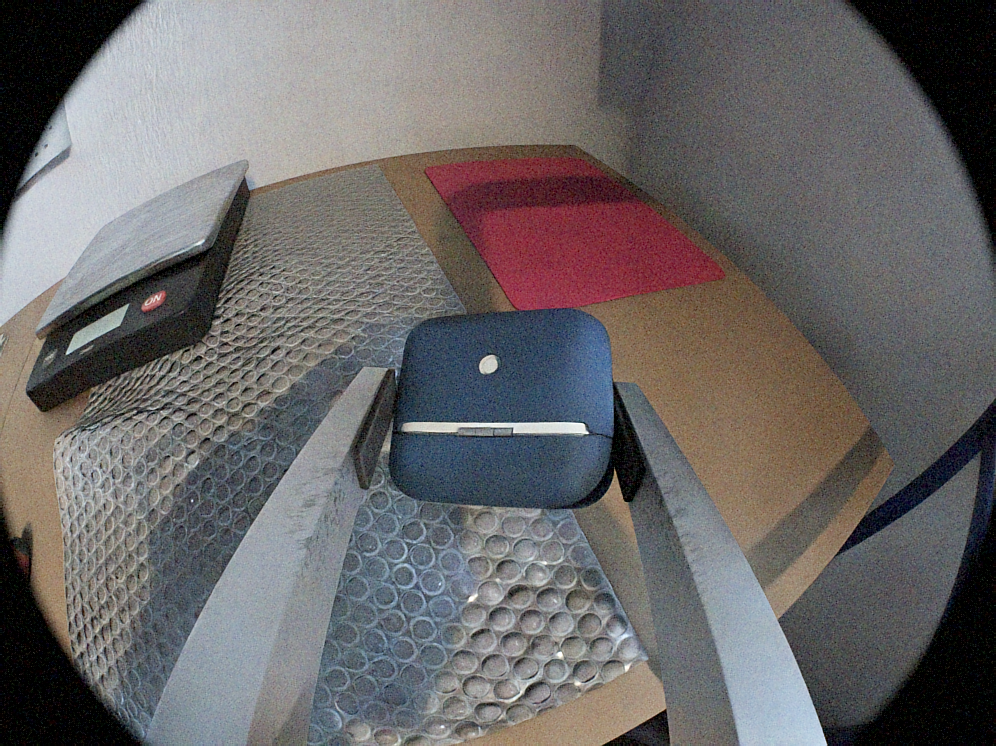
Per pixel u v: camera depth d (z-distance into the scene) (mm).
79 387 156
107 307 178
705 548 54
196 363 196
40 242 221
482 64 378
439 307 237
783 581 135
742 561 51
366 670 111
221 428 171
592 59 406
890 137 168
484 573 142
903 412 241
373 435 82
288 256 269
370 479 80
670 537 60
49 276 263
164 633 98
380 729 95
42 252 232
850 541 254
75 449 141
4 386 149
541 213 324
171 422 168
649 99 469
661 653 52
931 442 202
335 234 289
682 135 445
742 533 153
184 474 151
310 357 206
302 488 61
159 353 181
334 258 267
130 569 111
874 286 255
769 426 195
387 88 364
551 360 87
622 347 226
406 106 392
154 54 181
